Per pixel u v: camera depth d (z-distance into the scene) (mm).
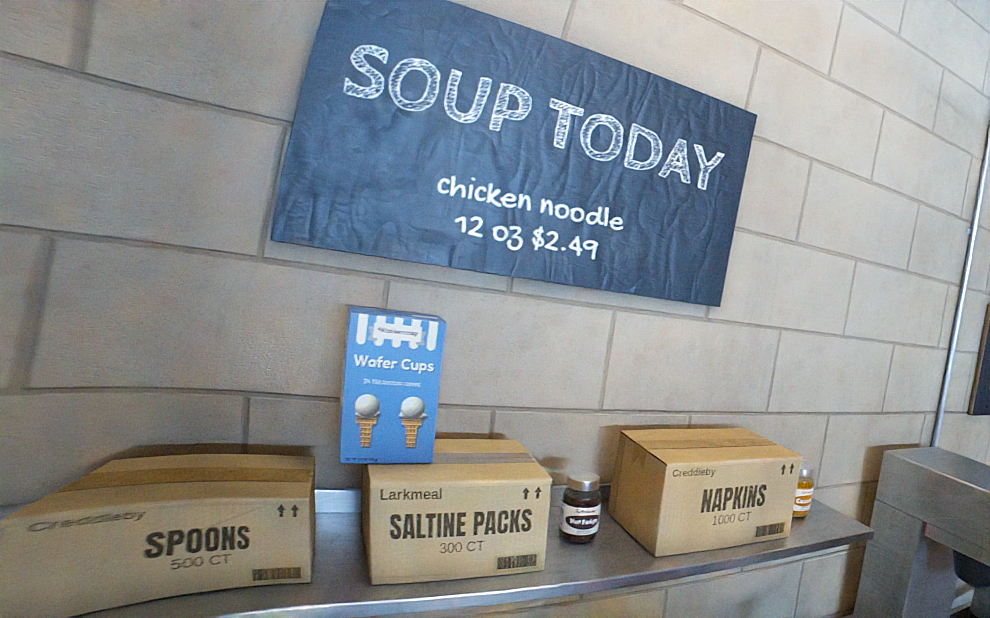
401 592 646
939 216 1785
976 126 1858
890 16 1525
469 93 851
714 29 1174
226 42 590
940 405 1898
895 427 1772
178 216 583
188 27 562
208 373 626
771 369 1412
